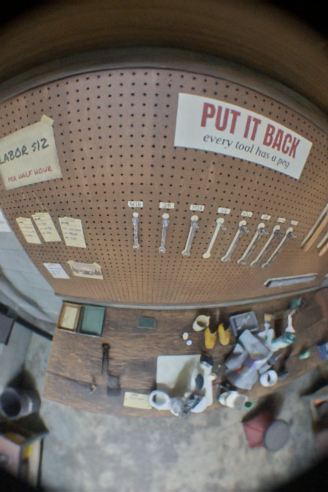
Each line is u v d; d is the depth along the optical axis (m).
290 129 0.231
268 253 0.583
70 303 0.911
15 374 0.872
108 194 0.400
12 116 0.192
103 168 0.345
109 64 0.157
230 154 0.314
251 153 0.304
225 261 0.611
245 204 0.418
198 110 0.244
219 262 0.615
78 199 0.404
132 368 0.691
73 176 0.352
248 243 0.537
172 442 0.709
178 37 0.106
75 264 0.619
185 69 0.170
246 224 0.473
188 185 0.385
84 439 0.637
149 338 0.834
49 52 0.099
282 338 0.667
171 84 0.203
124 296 0.819
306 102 0.170
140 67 0.170
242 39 0.077
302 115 0.188
